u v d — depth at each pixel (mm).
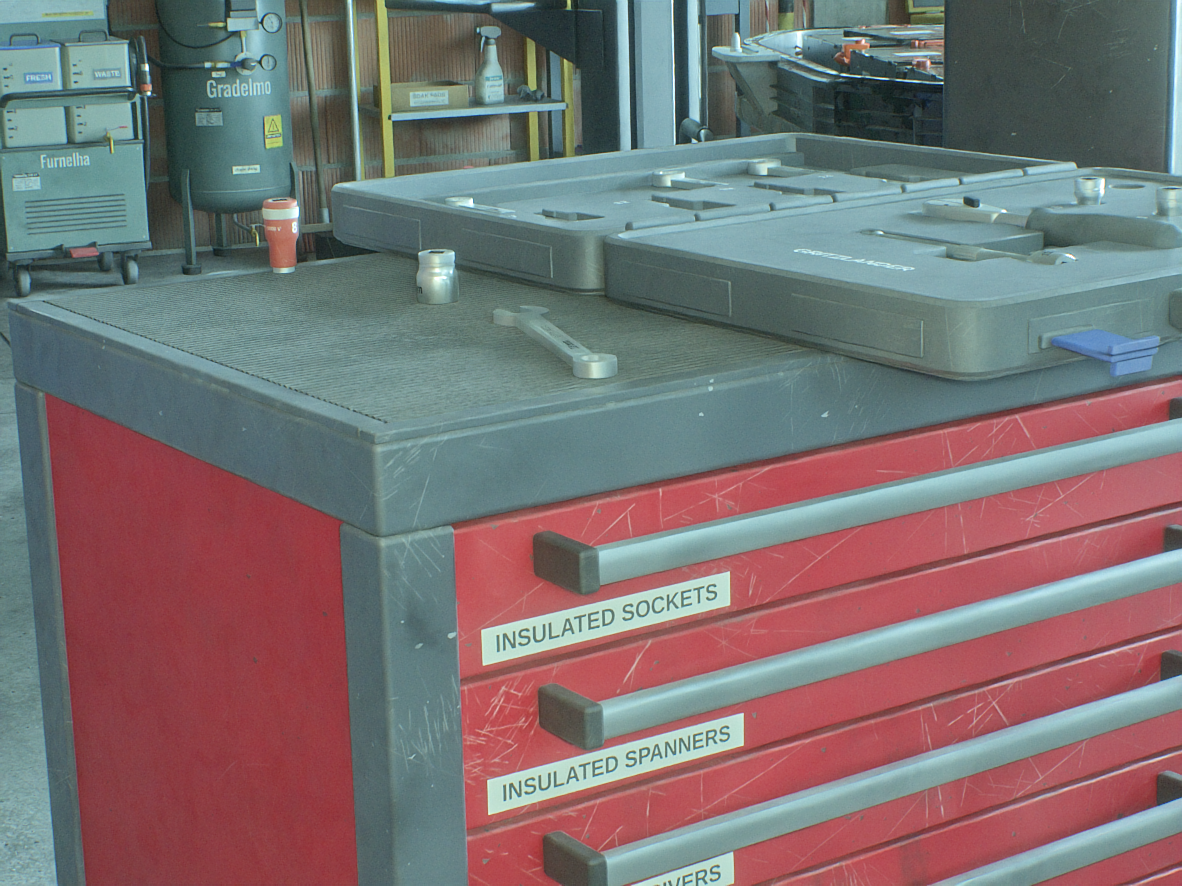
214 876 1323
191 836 1342
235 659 1253
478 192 1673
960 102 2718
